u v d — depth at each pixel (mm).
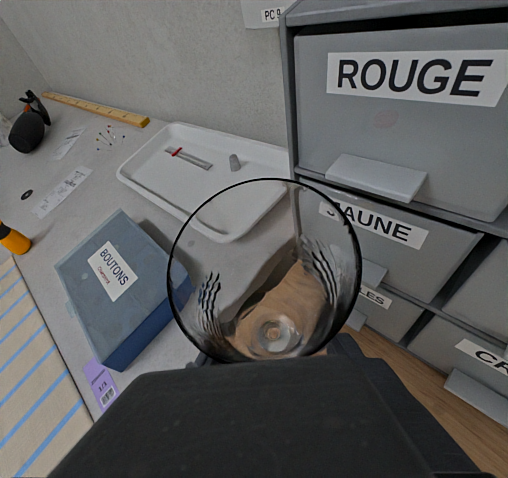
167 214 410
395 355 211
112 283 306
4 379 333
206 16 350
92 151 648
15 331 376
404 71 88
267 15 248
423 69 84
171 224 394
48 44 856
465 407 181
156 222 408
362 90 101
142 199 457
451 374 177
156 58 492
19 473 259
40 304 393
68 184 589
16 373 331
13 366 340
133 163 505
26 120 772
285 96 128
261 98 378
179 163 476
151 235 395
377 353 216
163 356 279
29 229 534
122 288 296
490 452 166
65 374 306
